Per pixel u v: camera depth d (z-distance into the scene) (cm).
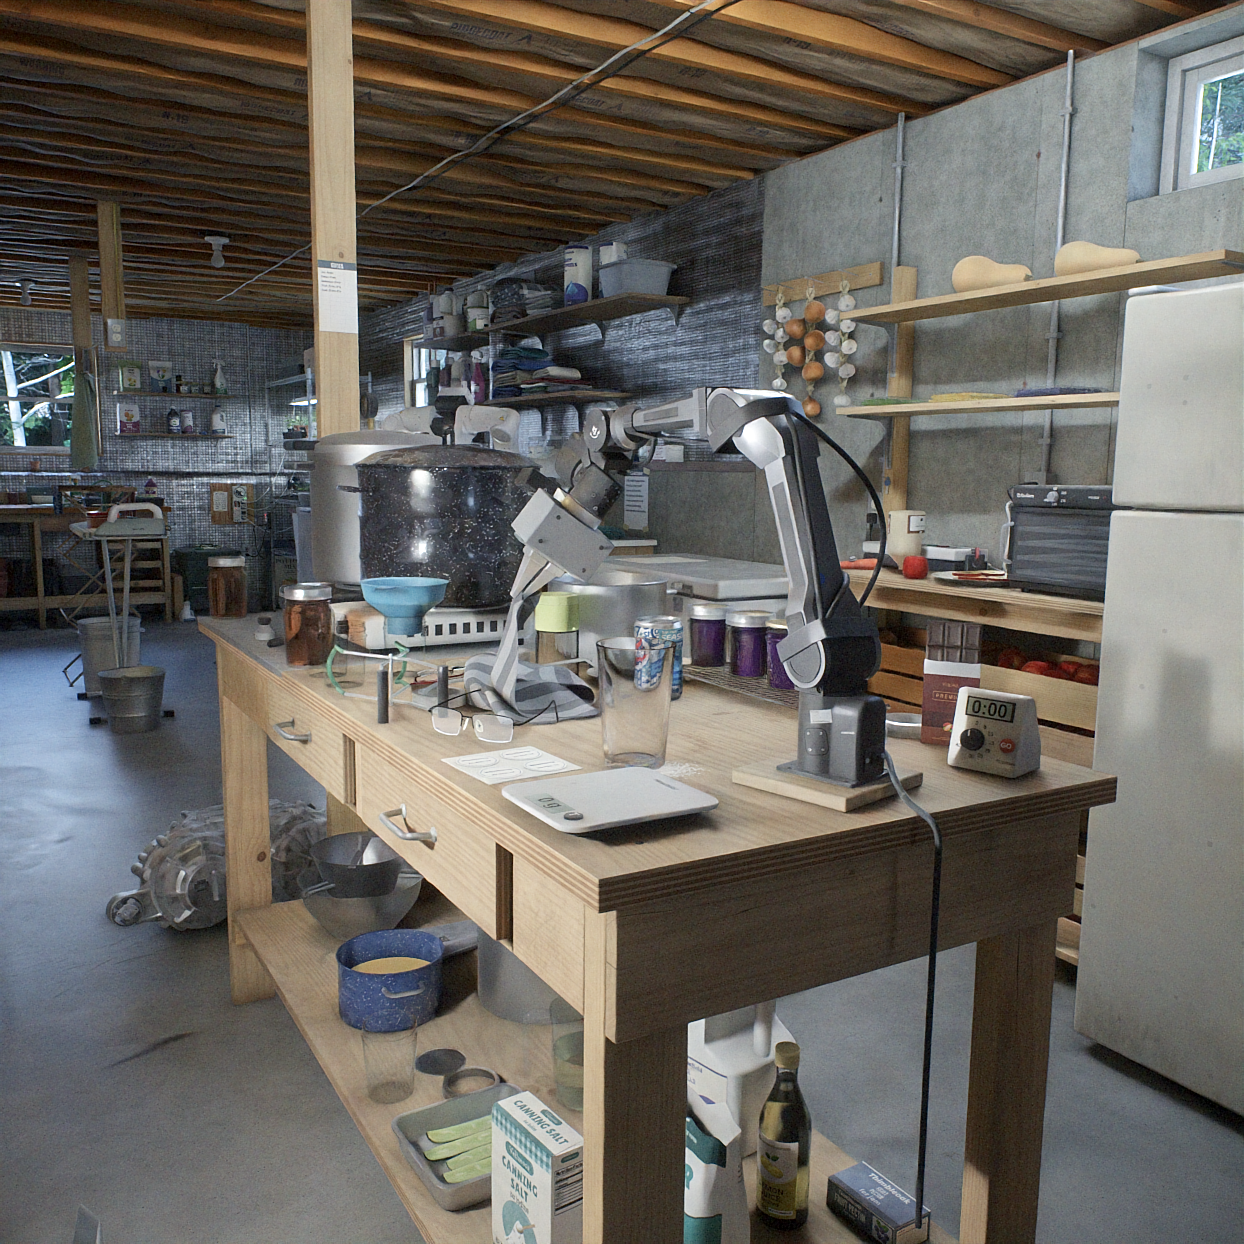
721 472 438.2
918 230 342.1
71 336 849.3
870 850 104.7
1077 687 256.9
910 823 106.9
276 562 916.0
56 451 860.4
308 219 508.7
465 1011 200.7
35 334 837.0
